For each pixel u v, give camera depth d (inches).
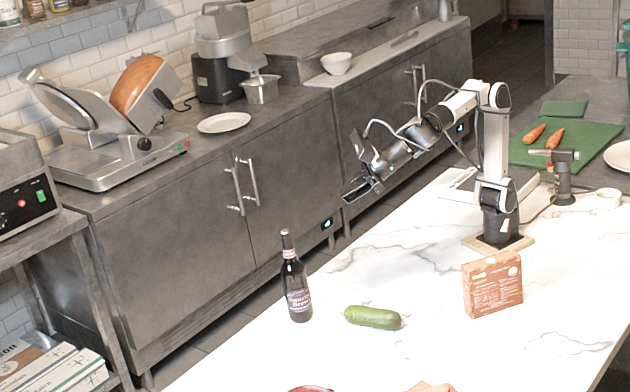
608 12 200.85
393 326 62.02
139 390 116.47
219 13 130.40
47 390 100.40
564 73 216.77
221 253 118.86
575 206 78.15
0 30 103.62
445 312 64.23
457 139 179.02
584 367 55.19
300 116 128.42
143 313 108.19
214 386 59.70
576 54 211.88
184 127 125.93
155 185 105.84
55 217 98.53
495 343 59.33
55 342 118.66
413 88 155.75
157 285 109.38
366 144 58.76
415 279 69.80
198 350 123.94
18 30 102.67
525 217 77.59
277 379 59.31
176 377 118.10
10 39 102.07
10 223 92.92
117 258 102.78
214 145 115.25
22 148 92.57
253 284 129.19
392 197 166.64
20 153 92.48
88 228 100.87
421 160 167.24
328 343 62.68
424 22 169.00
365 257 74.98
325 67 138.76
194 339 127.07
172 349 116.65
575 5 205.89
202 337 127.26
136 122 103.83
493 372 56.20
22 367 109.42
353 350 61.28
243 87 131.56
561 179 77.86
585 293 63.69
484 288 61.67
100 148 113.19
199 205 113.26
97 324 113.68
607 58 206.54
